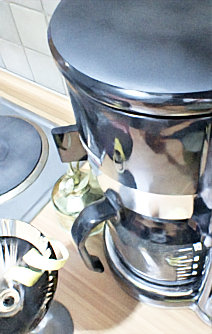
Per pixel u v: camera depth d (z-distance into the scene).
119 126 0.212
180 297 0.402
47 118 0.664
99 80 0.191
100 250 0.493
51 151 0.608
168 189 0.246
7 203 0.554
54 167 0.587
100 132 0.230
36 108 0.684
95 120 0.224
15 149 0.608
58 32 0.221
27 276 0.303
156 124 0.199
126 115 0.202
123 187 0.267
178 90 0.179
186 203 0.261
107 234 0.453
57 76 0.606
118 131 0.217
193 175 0.232
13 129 0.638
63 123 0.651
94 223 0.330
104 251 0.450
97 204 0.339
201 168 0.225
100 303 0.450
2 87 0.715
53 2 0.487
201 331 0.417
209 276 0.324
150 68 0.188
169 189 0.245
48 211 0.541
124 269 0.423
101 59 0.198
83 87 0.200
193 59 0.188
